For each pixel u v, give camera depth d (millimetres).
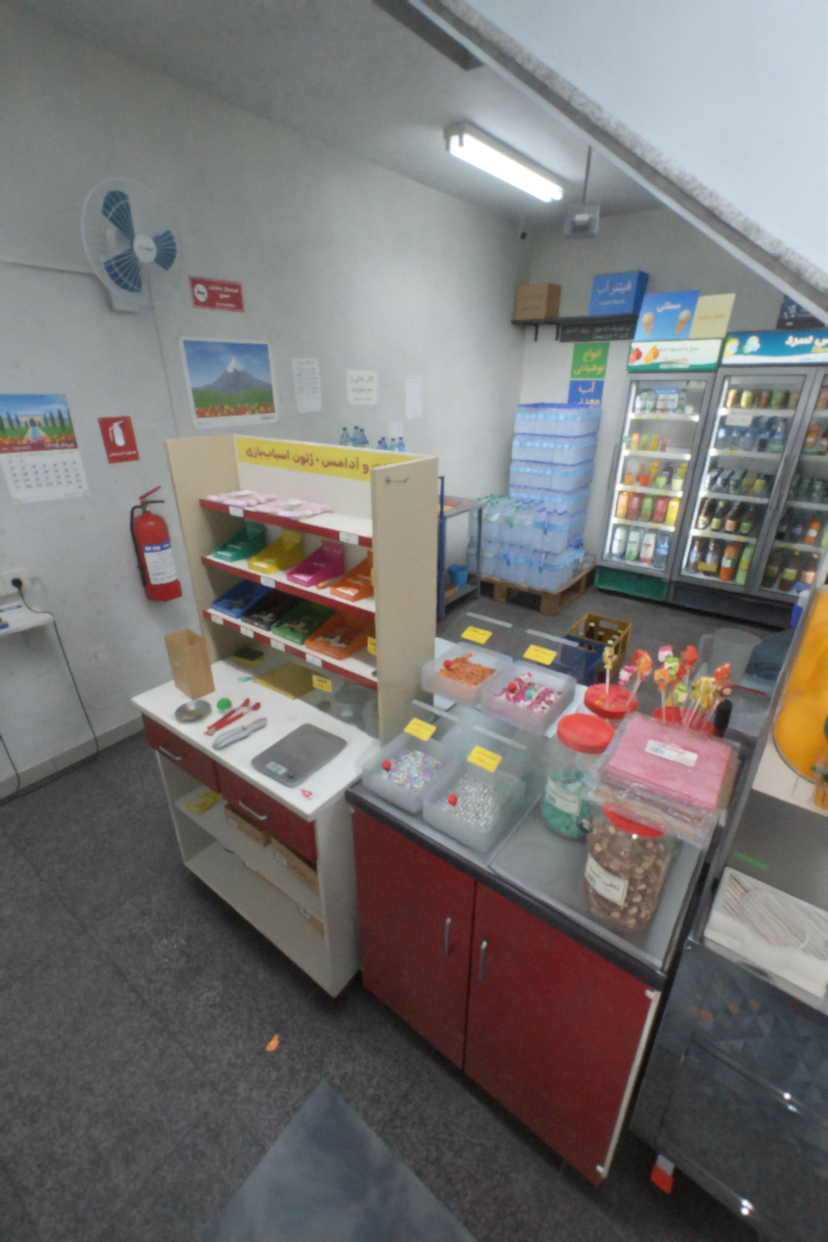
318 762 1445
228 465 1802
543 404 4756
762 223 1215
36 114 2051
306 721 1644
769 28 1118
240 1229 1289
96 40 2106
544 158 3211
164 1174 1377
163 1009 1716
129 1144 1430
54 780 2661
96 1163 1399
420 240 3754
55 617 2512
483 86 2404
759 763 985
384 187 3394
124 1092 1528
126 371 2499
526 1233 1285
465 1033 1428
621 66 1272
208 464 1745
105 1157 1408
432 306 4024
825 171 1134
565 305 4858
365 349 3611
